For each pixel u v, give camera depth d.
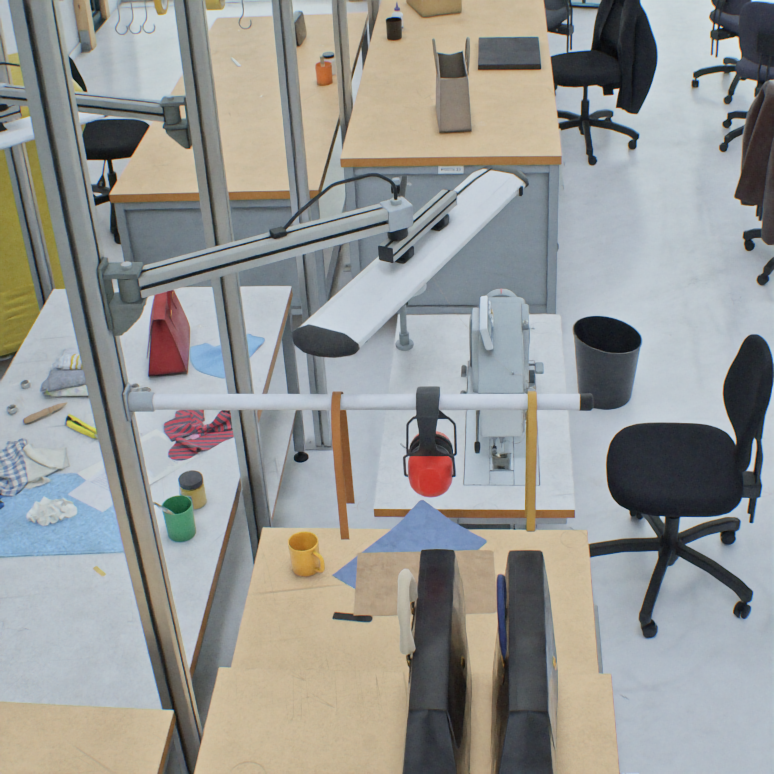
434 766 2.060
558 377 3.914
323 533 3.382
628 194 6.721
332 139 5.613
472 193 2.551
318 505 4.667
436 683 2.014
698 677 3.869
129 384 2.225
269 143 5.608
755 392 3.685
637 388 5.201
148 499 2.365
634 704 3.793
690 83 8.064
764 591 4.169
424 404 2.158
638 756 3.625
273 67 6.448
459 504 3.426
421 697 1.991
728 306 5.713
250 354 4.143
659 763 3.598
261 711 2.442
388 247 2.256
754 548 4.350
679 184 6.801
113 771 2.327
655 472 3.954
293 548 3.257
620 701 3.807
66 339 4.282
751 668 3.885
